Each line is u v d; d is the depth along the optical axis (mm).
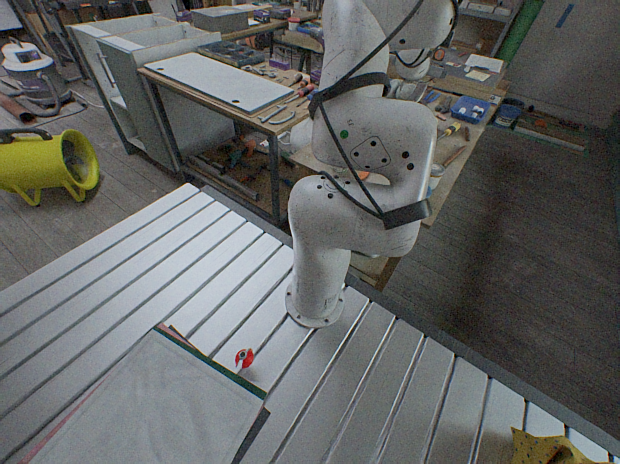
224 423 413
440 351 510
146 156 2167
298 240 352
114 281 562
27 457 375
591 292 1576
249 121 1066
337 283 437
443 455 408
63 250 1531
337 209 317
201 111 1762
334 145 325
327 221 320
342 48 315
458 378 481
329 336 516
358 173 1010
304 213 324
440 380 477
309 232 332
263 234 688
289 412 431
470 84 1554
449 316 1418
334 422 426
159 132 1598
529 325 1413
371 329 530
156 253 615
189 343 489
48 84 2366
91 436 393
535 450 377
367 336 520
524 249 1766
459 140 1227
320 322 522
